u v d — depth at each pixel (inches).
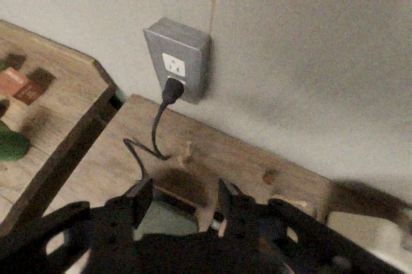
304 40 5.71
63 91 16.07
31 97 14.82
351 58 5.50
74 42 13.10
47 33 13.62
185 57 7.07
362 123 7.92
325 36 5.27
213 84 10.48
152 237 2.06
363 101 6.79
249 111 11.54
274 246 2.84
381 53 4.90
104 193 13.52
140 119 16.67
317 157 13.35
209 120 16.01
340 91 6.90
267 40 6.33
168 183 14.50
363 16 4.31
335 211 13.91
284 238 2.90
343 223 12.26
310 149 12.66
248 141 16.62
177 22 7.09
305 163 15.51
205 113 14.95
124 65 13.15
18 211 12.16
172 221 9.40
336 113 8.14
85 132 21.77
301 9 4.90
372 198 16.25
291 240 2.90
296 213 2.67
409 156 8.36
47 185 18.84
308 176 16.28
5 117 14.21
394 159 9.19
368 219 10.68
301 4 4.78
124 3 7.49
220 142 16.68
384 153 9.14
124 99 21.78
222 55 8.01
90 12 8.98
